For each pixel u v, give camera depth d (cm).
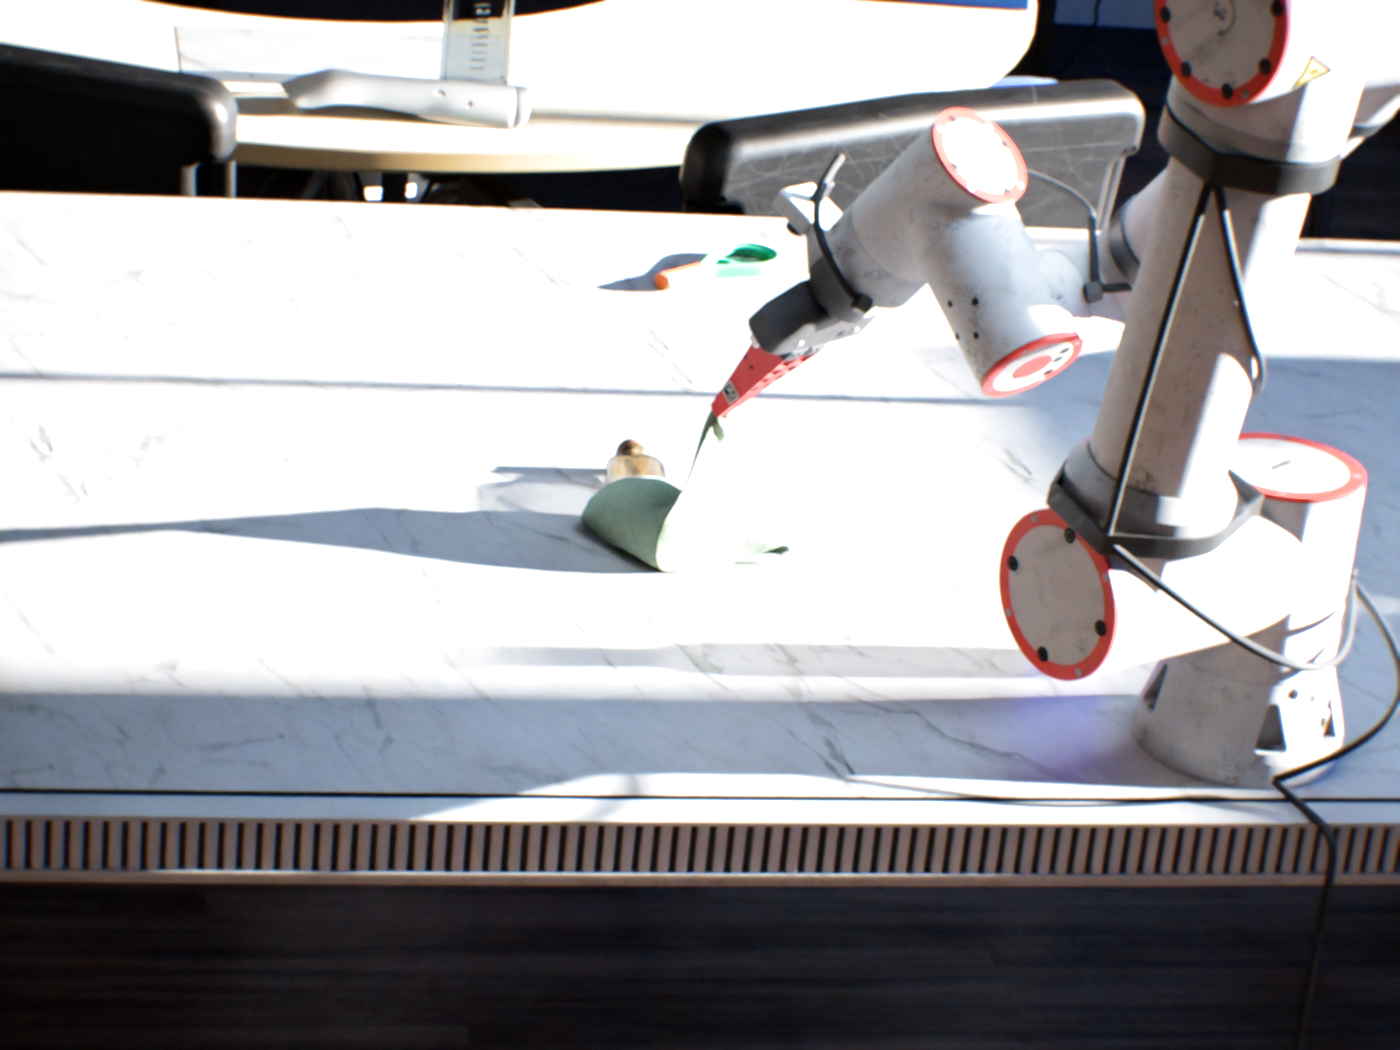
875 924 400.6
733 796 252.4
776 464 306.7
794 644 275.2
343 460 298.9
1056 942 400.6
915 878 253.6
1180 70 231.9
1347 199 654.9
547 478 299.4
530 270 344.1
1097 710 269.7
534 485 297.9
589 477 300.5
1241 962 400.2
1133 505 244.4
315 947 384.7
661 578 283.7
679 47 433.5
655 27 440.3
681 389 320.1
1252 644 245.6
